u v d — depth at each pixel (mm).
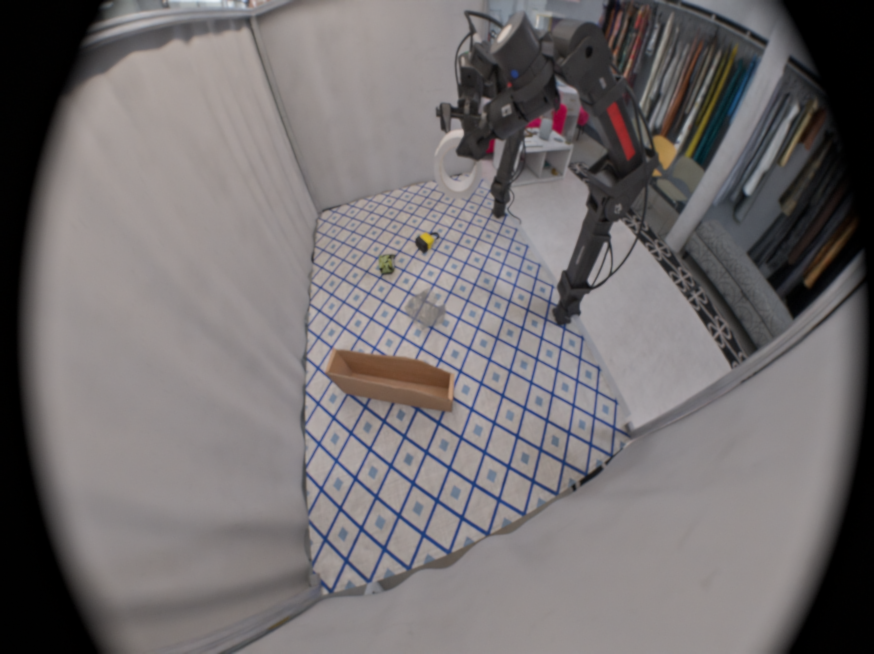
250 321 419
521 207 2569
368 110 810
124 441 134
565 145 2577
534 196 2698
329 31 573
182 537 173
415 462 516
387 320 707
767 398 151
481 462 514
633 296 1927
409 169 1050
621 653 70
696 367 1548
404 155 991
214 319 313
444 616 221
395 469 508
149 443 167
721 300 1927
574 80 233
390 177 1033
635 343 1683
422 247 827
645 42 2378
